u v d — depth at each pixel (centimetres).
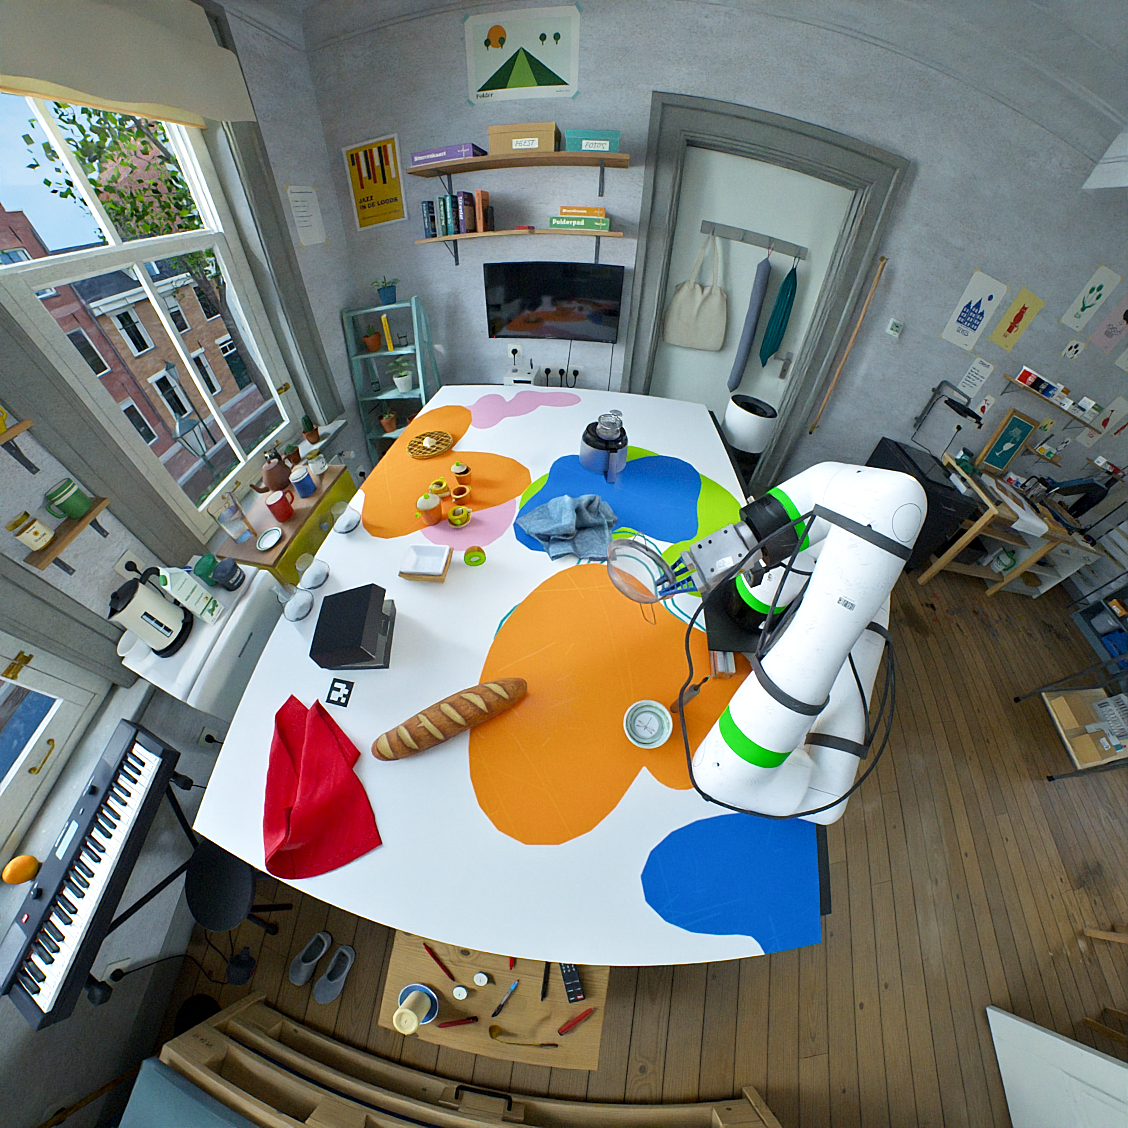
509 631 75.4
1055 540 128.9
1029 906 61.1
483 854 47.7
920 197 72.3
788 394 178.4
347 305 149.6
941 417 151.5
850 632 32.5
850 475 33.2
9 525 31.0
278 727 56.9
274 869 38.6
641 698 66.7
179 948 57.6
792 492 42.1
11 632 34.0
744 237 115.8
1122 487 118.7
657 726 62.2
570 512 88.1
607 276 138.6
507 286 147.1
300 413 152.5
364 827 47.8
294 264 101.7
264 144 60.9
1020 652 153.1
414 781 54.8
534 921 40.7
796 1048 53.3
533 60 64.6
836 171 77.5
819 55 47.0
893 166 66.7
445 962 58.8
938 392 138.1
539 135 81.4
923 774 115.0
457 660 70.7
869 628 47.3
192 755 88.5
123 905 46.6
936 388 138.2
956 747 120.1
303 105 65.6
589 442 104.4
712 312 152.9
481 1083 51.5
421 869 44.9
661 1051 59.2
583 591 82.4
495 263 137.3
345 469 127.8
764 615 66.9
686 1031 63.2
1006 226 63.6
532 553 89.2
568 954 37.1
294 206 88.7
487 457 115.4
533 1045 44.4
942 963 59.5
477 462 113.6
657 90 70.3
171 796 62.4
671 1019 66.7
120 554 64.3
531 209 119.4
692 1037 61.5
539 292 148.8
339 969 70.7
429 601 79.5
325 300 132.2
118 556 63.6
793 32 43.7
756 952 34.9
